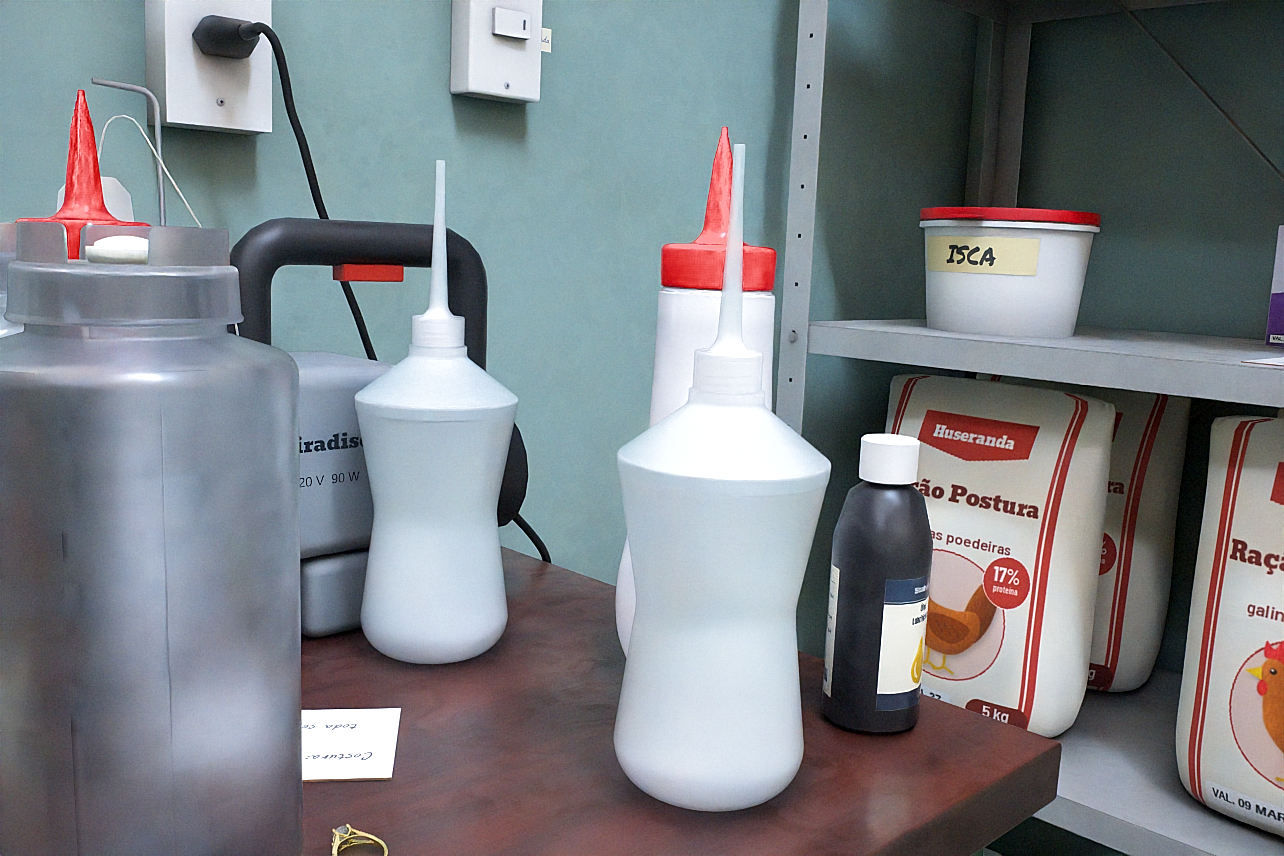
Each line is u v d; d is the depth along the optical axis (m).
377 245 0.641
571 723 0.517
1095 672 1.225
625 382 1.121
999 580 1.084
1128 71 1.343
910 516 0.504
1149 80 1.326
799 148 1.148
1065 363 0.966
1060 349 0.968
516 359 1.022
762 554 0.536
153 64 0.753
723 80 1.158
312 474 0.591
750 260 0.519
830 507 1.396
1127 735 1.136
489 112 0.964
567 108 1.022
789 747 0.501
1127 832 0.957
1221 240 1.283
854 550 0.507
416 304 0.940
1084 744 1.111
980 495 1.101
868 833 0.428
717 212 0.533
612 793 0.452
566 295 1.052
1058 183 1.418
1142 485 1.187
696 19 1.119
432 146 0.929
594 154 1.052
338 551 0.613
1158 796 1.004
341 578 0.612
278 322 0.857
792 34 1.223
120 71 0.752
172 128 0.781
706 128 1.150
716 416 0.525
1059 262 1.081
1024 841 1.524
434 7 0.912
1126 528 1.193
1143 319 1.354
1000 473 1.090
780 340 1.186
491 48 0.921
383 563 0.630
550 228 1.028
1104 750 1.098
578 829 0.422
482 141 0.963
